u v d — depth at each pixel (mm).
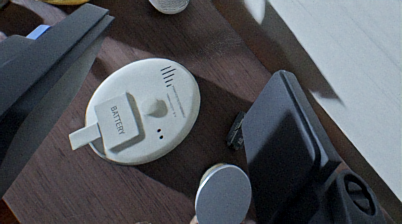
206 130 331
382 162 394
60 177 258
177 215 284
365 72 289
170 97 300
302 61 393
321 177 58
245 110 363
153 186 285
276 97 81
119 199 269
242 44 404
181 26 376
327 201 54
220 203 233
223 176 243
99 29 53
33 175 251
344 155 502
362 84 308
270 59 492
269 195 64
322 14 285
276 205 60
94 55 61
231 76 375
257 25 441
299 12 318
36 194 247
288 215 58
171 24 371
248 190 246
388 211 504
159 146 275
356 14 245
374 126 347
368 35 250
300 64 405
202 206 226
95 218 256
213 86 358
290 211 58
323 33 306
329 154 58
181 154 309
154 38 353
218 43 388
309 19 310
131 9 356
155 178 289
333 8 265
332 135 486
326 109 434
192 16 389
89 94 297
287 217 58
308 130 64
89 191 263
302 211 55
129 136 266
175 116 293
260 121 82
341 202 51
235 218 232
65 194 255
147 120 281
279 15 361
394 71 253
